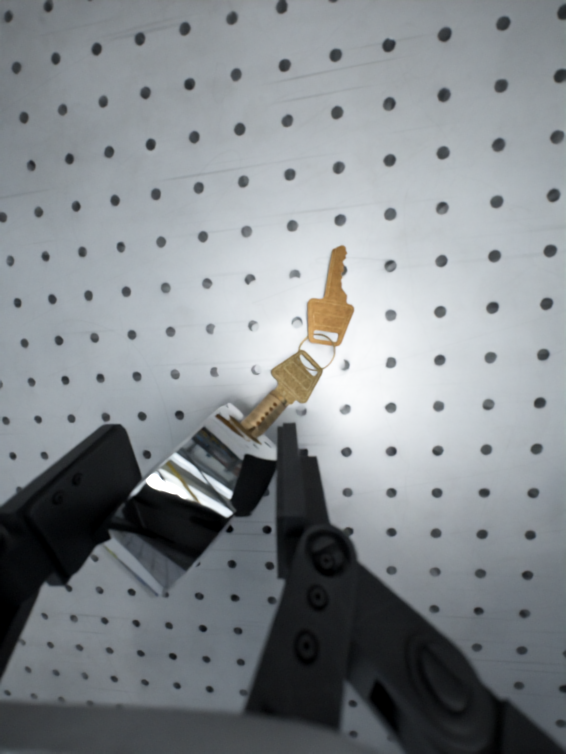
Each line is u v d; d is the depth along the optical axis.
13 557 0.054
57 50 0.123
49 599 0.168
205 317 0.132
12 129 0.131
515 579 0.131
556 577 0.129
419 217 0.115
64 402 0.148
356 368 0.127
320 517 0.059
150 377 0.140
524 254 0.112
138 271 0.133
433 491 0.136
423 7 0.105
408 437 0.128
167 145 0.123
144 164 0.126
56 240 0.136
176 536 0.068
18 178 0.134
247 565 0.148
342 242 0.120
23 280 0.141
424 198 0.114
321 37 0.110
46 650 0.175
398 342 0.123
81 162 0.129
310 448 0.135
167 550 0.068
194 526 0.069
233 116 0.118
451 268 0.116
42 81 0.126
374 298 0.122
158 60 0.119
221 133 0.120
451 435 0.126
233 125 0.119
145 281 0.133
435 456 0.128
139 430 0.145
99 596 0.163
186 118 0.121
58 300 0.140
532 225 0.110
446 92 0.109
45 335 0.144
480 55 0.105
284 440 0.076
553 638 0.133
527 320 0.115
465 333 0.119
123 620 0.164
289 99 0.115
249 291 0.128
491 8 0.102
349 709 0.153
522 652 0.137
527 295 0.114
